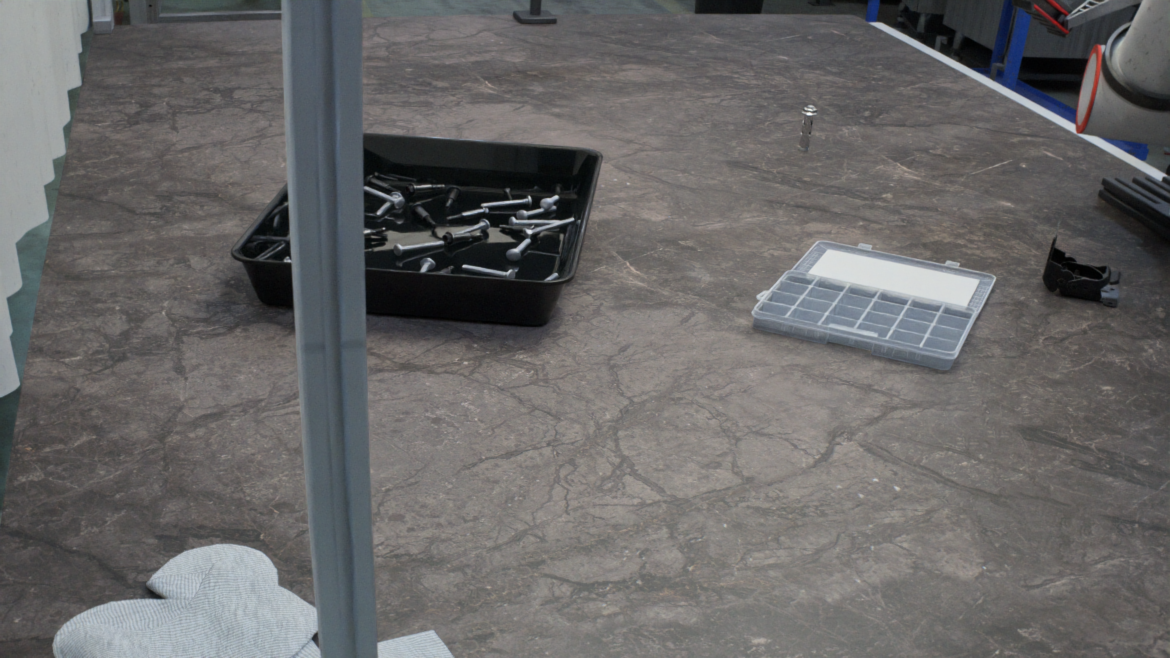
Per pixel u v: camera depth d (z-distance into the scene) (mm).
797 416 1074
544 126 1720
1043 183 1633
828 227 1453
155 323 1161
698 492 966
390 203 1423
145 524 890
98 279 1237
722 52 2120
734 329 1212
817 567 889
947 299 1281
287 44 358
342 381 426
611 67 1999
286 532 893
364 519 458
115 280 1237
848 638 822
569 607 838
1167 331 1258
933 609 852
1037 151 1751
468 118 1735
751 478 987
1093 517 958
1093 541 929
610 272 1312
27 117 1287
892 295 1299
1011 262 1393
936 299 1279
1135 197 1530
